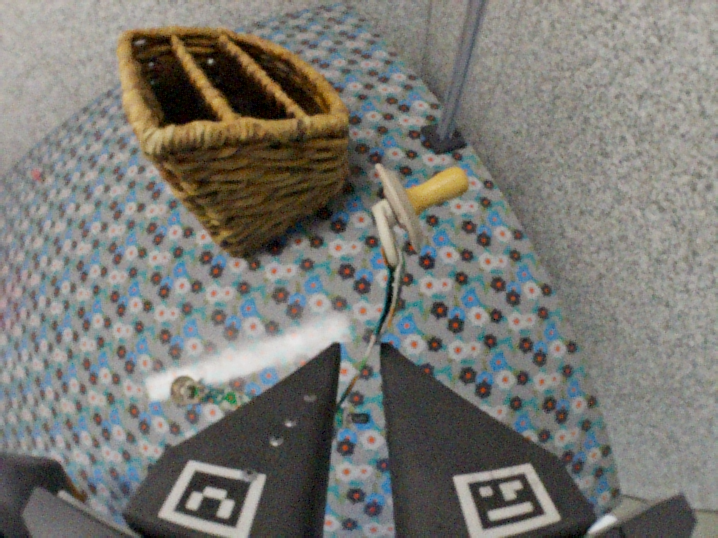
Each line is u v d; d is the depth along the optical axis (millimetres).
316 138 346
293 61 448
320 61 611
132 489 318
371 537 314
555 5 442
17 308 413
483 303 426
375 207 137
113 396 371
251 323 418
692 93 257
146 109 229
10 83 387
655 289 484
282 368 398
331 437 91
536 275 439
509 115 790
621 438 631
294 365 399
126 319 416
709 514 198
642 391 549
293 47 637
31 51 372
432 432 75
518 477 53
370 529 319
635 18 286
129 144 547
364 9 823
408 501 54
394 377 109
